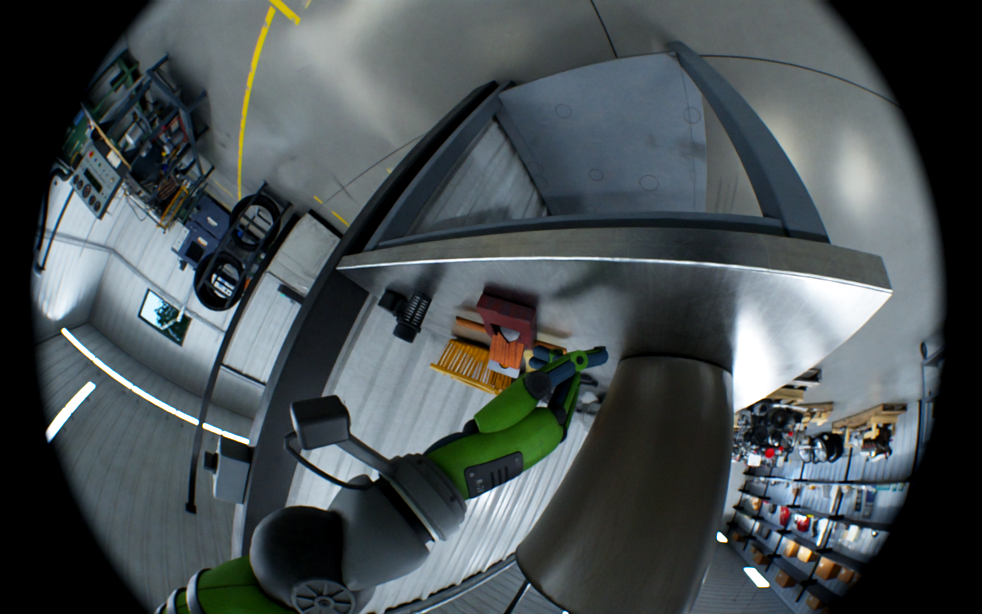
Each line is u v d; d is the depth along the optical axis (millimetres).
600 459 237
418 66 749
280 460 360
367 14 509
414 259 281
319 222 2420
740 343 159
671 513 152
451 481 139
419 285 342
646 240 145
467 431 163
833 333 78
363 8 480
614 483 204
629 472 200
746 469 6159
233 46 482
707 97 241
